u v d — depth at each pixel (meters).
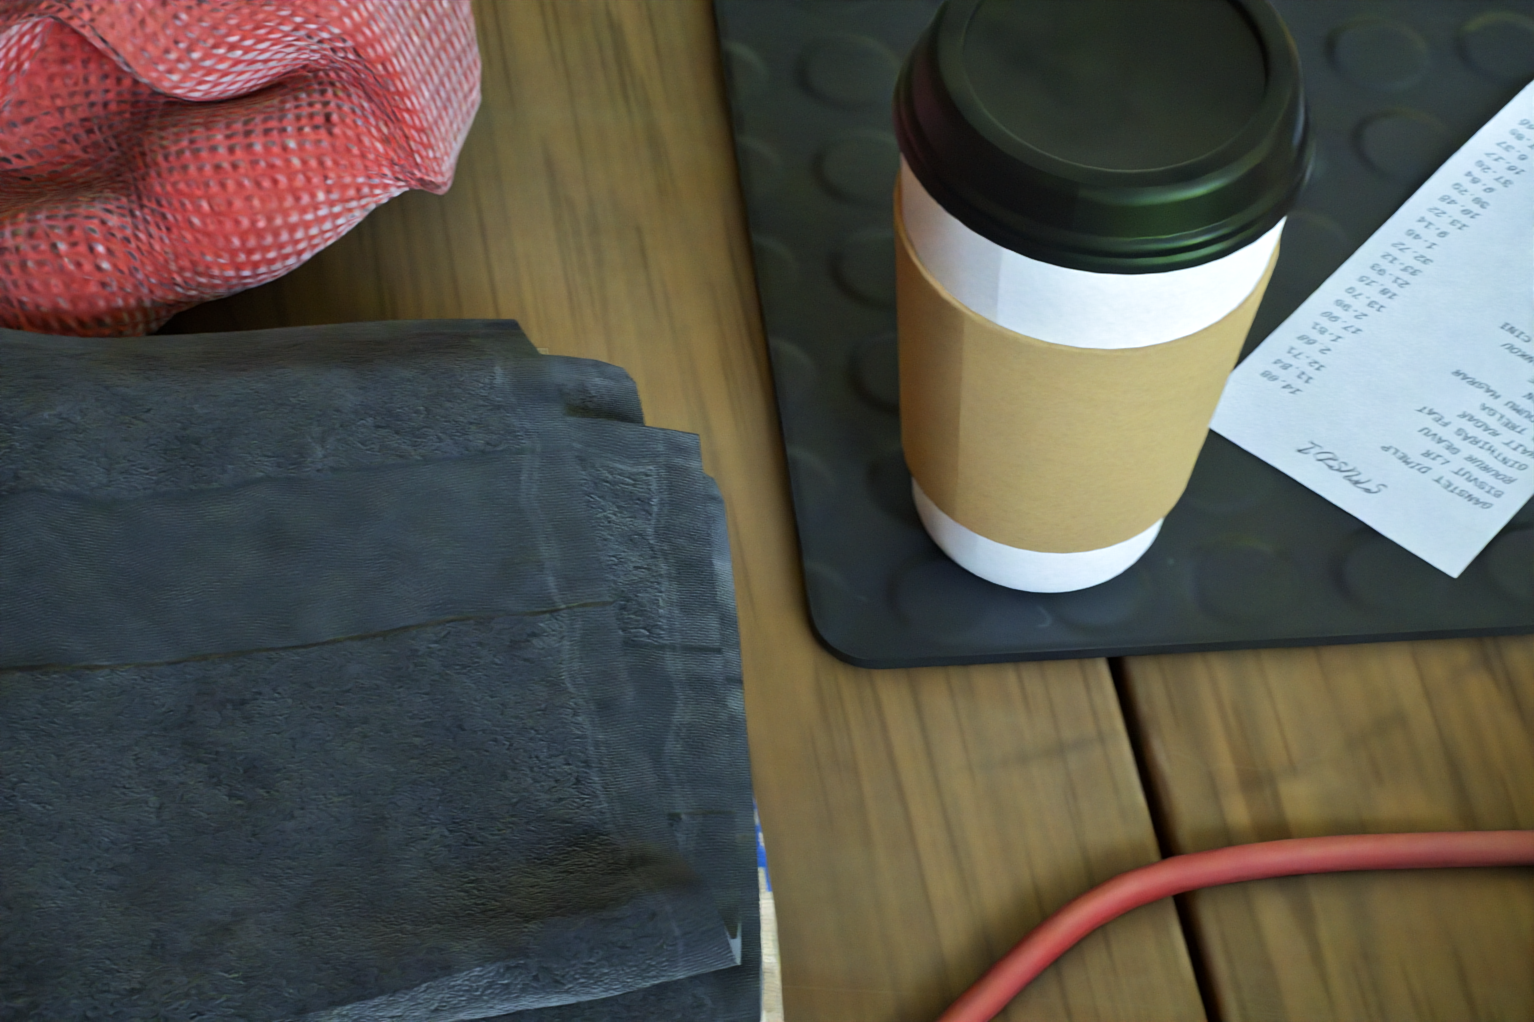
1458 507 0.727
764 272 0.753
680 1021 0.594
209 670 0.628
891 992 0.656
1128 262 0.627
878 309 0.749
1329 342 0.751
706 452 0.728
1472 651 0.711
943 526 0.702
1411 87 0.797
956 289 0.649
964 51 0.641
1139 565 0.713
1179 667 0.704
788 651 0.700
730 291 0.754
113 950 0.588
